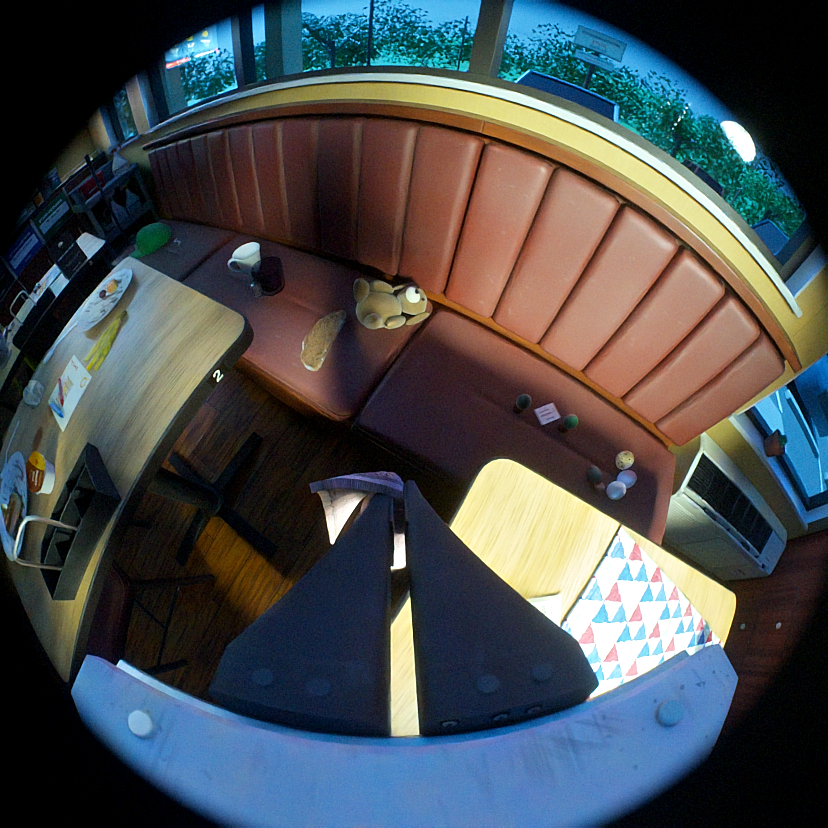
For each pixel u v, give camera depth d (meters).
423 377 0.666
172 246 0.851
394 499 0.119
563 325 0.630
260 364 0.661
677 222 0.289
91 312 0.358
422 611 0.059
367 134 0.444
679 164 0.251
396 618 0.245
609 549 0.280
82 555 0.190
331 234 0.741
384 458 0.870
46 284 0.409
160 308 0.364
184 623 0.735
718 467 0.622
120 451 0.271
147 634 0.669
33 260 0.552
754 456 0.542
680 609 0.244
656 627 0.236
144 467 0.271
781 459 0.482
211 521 0.910
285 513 0.958
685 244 0.337
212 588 0.815
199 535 0.859
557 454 0.628
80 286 1.121
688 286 0.368
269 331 0.686
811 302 0.159
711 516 0.625
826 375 1.023
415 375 0.667
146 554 0.809
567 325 0.624
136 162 0.690
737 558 0.645
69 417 0.272
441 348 0.700
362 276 0.781
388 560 0.081
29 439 0.237
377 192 0.572
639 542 0.286
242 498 0.959
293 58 1.422
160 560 0.814
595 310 0.550
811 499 0.406
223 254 0.808
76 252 0.398
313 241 0.793
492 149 0.386
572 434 0.652
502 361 0.702
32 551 0.167
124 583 0.410
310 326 0.702
